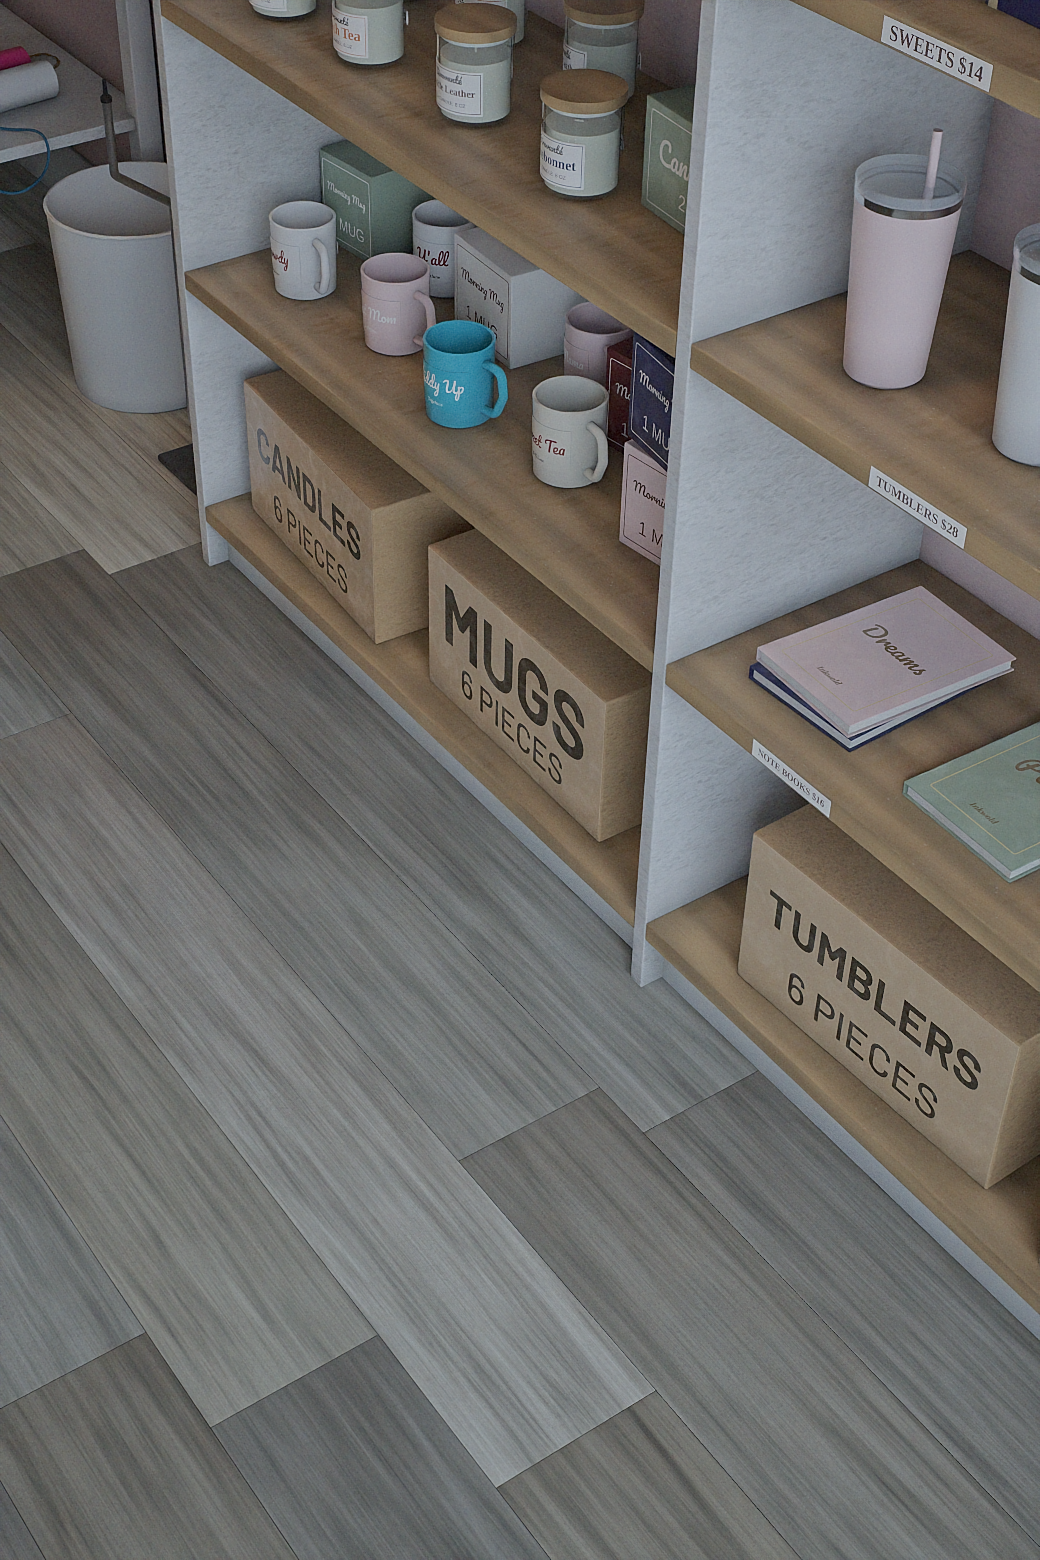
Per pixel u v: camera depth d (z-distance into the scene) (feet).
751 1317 6.777
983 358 6.151
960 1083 6.652
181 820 8.546
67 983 7.847
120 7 10.838
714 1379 6.600
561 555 7.393
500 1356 6.651
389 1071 7.545
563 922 8.135
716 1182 7.189
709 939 7.607
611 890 7.796
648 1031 7.712
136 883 8.261
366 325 8.409
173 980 7.867
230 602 9.688
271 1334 6.699
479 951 8.009
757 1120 7.400
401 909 8.175
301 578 9.269
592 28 7.446
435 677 8.669
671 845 7.498
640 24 7.634
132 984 7.848
